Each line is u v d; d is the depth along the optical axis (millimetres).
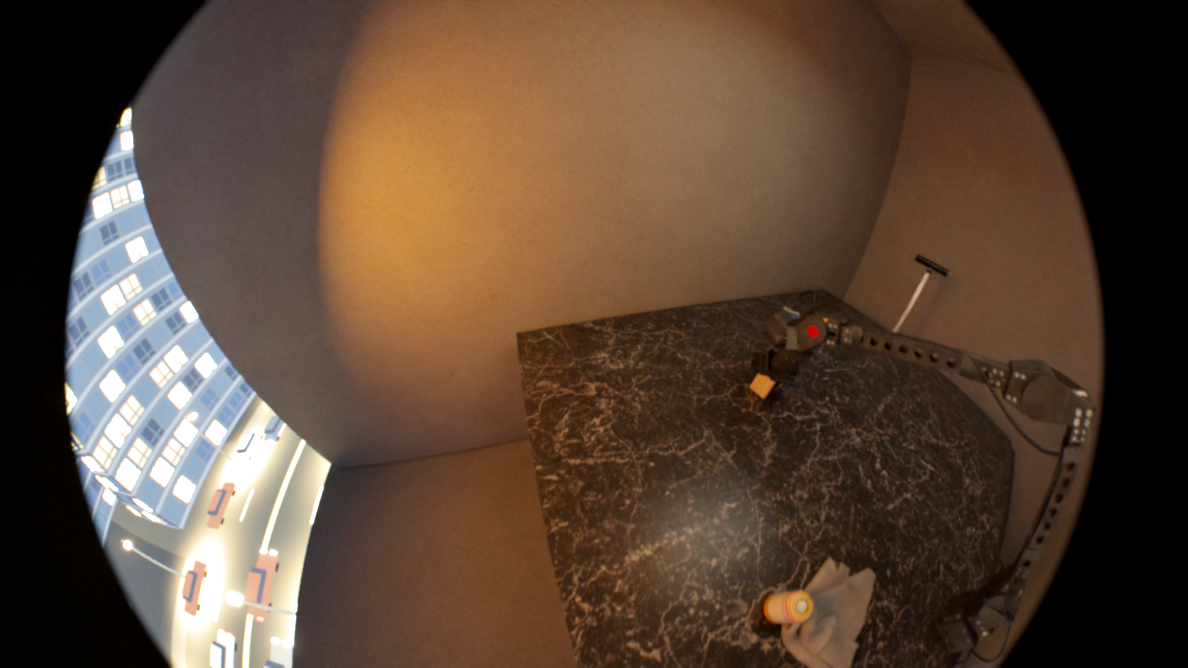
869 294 1287
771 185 804
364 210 528
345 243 557
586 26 387
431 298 755
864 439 463
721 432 538
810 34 389
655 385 665
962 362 162
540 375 704
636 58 464
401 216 578
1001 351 440
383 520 940
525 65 431
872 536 288
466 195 606
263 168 327
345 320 688
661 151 658
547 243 763
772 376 543
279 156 335
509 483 1155
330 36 210
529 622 685
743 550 339
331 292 618
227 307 461
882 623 161
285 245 476
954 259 653
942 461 342
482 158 558
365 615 589
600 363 738
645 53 457
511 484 1152
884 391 577
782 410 571
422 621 632
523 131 542
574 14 360
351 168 449
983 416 383
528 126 537
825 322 376
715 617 263
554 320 948
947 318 766
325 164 412
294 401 779
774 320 489
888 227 1021
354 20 211
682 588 307
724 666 202
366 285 653
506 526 989
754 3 336
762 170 756
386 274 658
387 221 571
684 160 689
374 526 908
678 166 699
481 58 392
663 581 319
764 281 1130
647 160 669
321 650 403
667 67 490
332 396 836
